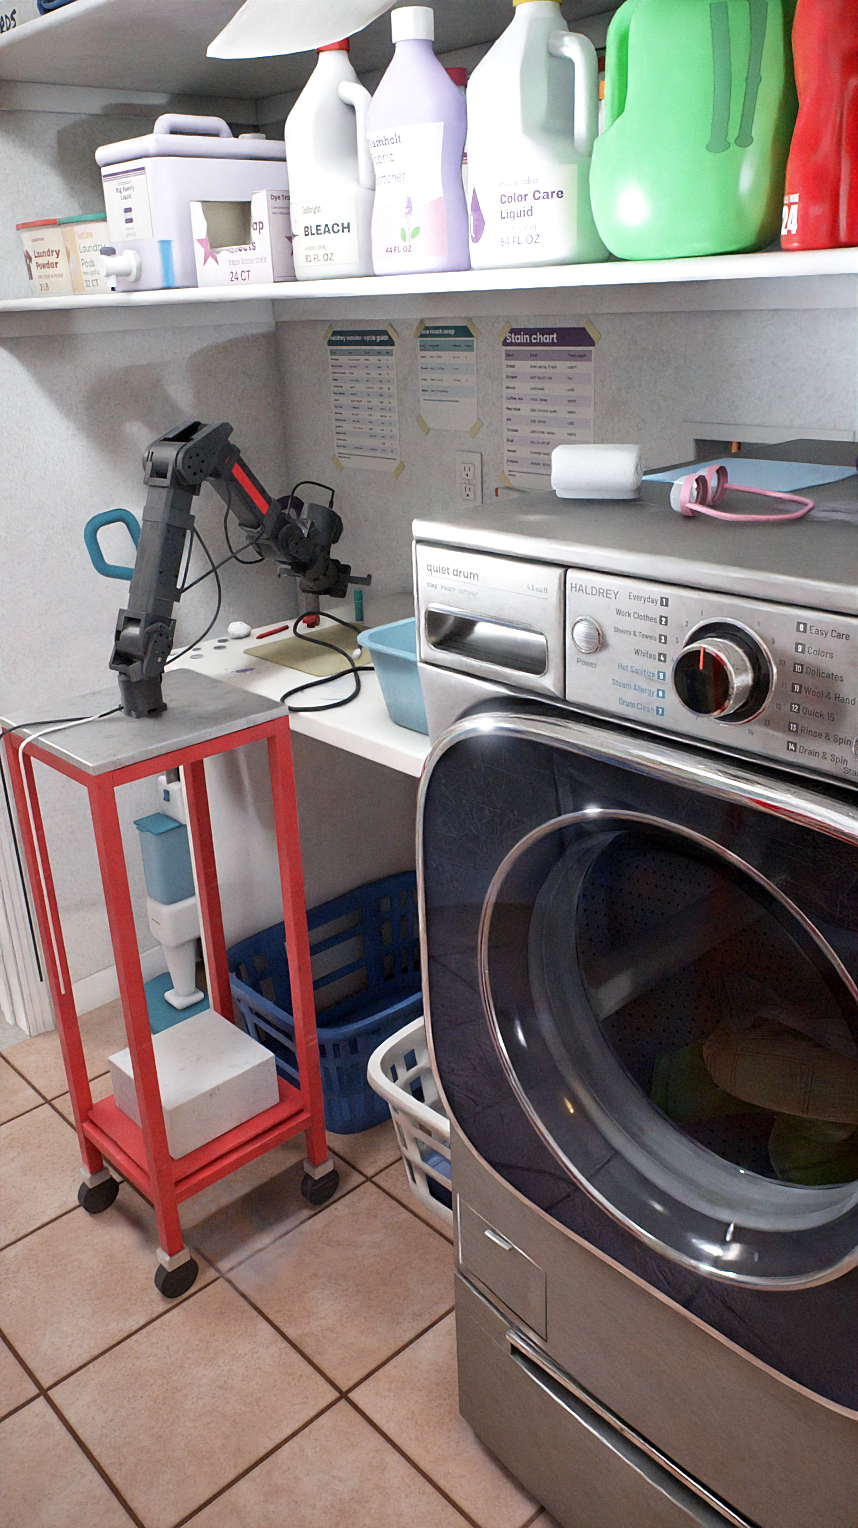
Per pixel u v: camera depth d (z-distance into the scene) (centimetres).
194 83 218.7
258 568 272.1
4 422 224.0
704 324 181.0
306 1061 197.2
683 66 97.6
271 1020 218.3
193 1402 172.8
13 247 217.0
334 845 255.8
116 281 169.6
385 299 228.5
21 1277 196.6
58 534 237.0
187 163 164.0
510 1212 138.4
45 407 228.6
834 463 136.7
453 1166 146.8
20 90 209.1
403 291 132.2
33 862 182.8
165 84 218.3
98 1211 209.3
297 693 190.2
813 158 94.1
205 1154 190.5
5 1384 177.1
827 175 93.9
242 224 167.2
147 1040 173.2
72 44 181.6
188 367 247.2
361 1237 201.6
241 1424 169.1
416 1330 183.1
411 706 168.6
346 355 244.2
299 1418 169.6
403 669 166.0
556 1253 132.9
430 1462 162.3
